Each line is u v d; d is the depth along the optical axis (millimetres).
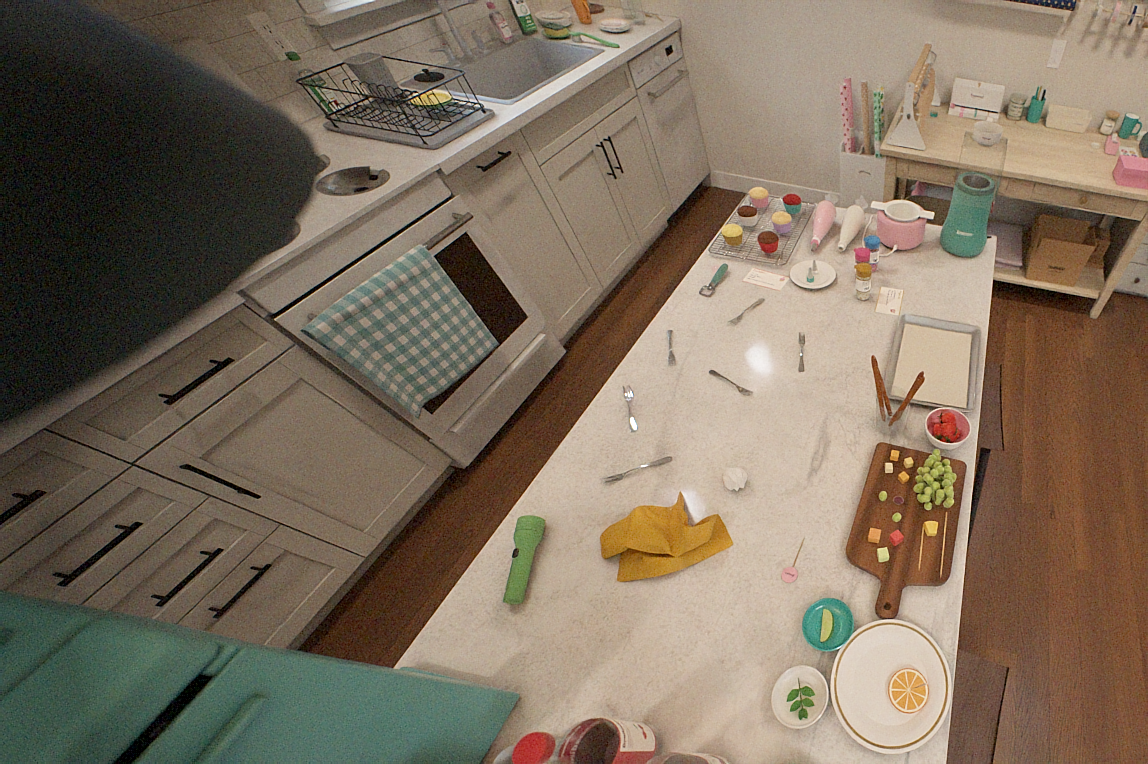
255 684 391
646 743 633
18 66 97
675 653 765
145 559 1124
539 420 2106
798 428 1046
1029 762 1507
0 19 98
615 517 892
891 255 1456
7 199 89
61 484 995
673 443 997
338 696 456
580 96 2084
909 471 983
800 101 2818
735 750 697
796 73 2704
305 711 431
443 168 1569
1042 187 2296
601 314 2527
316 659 437
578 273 2290
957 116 2561
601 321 2496
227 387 1200
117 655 331
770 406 1076
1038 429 2310
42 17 105
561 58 2269
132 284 100
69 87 102
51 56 102
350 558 1556
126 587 1104
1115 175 2273
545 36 2275
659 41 2522
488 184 1765
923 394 1128
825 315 1271
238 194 119
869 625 797
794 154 3081
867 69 2621
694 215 3140
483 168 1690
